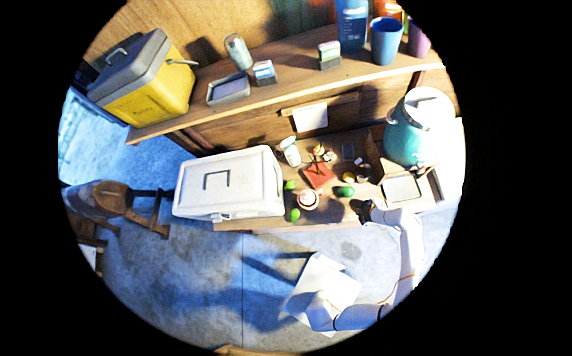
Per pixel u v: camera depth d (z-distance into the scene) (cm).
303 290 91.2
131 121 65.6
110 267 234.8
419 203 86.5
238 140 131.1
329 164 114.5
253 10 57.0
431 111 53.9
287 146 102.1
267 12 57.7
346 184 105.4
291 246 171.7
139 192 204.7
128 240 245.3
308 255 162.9
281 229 166.2
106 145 401.3
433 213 132.8
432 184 91.1
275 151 126.6
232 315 158.6
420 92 58.2
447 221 129.8
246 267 176.5
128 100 54.8
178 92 59.2
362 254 147.6
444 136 52.7
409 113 56.6
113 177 329.5
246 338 144.1
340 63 48.2
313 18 59.3
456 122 90.1
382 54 40.9
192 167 105.6
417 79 76.8
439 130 52.0
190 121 61.1
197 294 178.8
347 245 155.3
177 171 271.1
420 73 72.9
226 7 55.7
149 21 57.0
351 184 104.4
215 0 53.4
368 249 147.6
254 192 84.6
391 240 143.9
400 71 42.8
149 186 279.0
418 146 60.2
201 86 68.7
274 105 99.9
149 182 283.2
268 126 116.8
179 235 219.8
